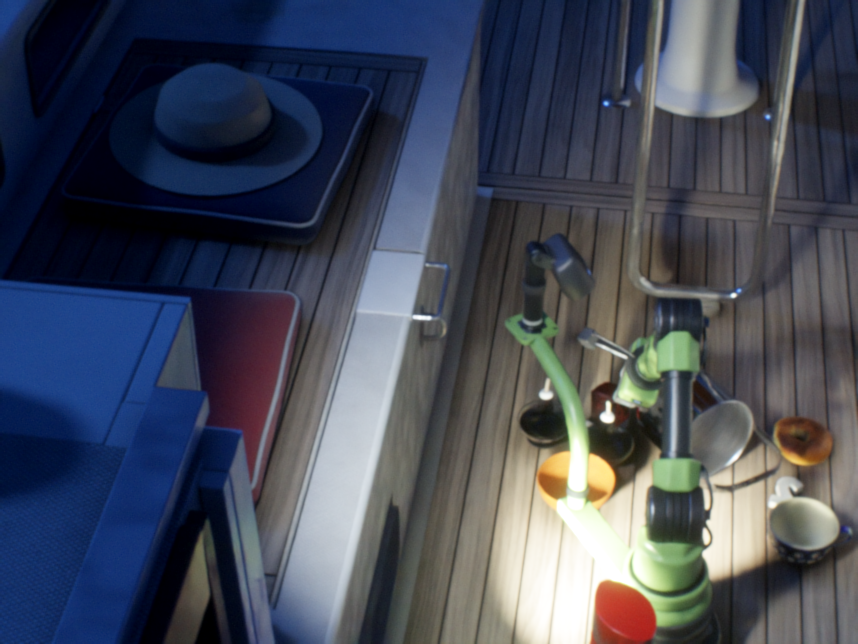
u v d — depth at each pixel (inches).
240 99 98.95
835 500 104.45
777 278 121.98
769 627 96.51
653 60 107.28
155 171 98.57
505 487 105.61
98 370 48.11
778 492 104.44
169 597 41.57
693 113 138.79
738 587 98.93
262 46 114.56
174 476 43.67
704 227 126.84
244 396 83.74
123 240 97.31
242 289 90.99
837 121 138.39
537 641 95.93
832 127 137.67
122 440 45.87
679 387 88.77
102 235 97.70
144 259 95.91
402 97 109.20
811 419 108.84
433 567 100.40
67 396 47.25
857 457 107.43
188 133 98.60
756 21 151.38
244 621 48.40
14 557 42.47
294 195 97.11
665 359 89.08
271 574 77.40
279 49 114.52
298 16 117.58
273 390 84.61
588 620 97.16
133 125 102.36
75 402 47.05
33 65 110.09
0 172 98.13
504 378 113.59
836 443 108.46
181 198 97.14
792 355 115.31
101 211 97.79
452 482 105.96
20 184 101.81
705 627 92.17
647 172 112.83
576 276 94.11
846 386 112.78
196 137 98.52
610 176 132.07
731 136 136.54
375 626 93.58
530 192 130.38
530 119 138.47
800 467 106.76
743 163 133.51
